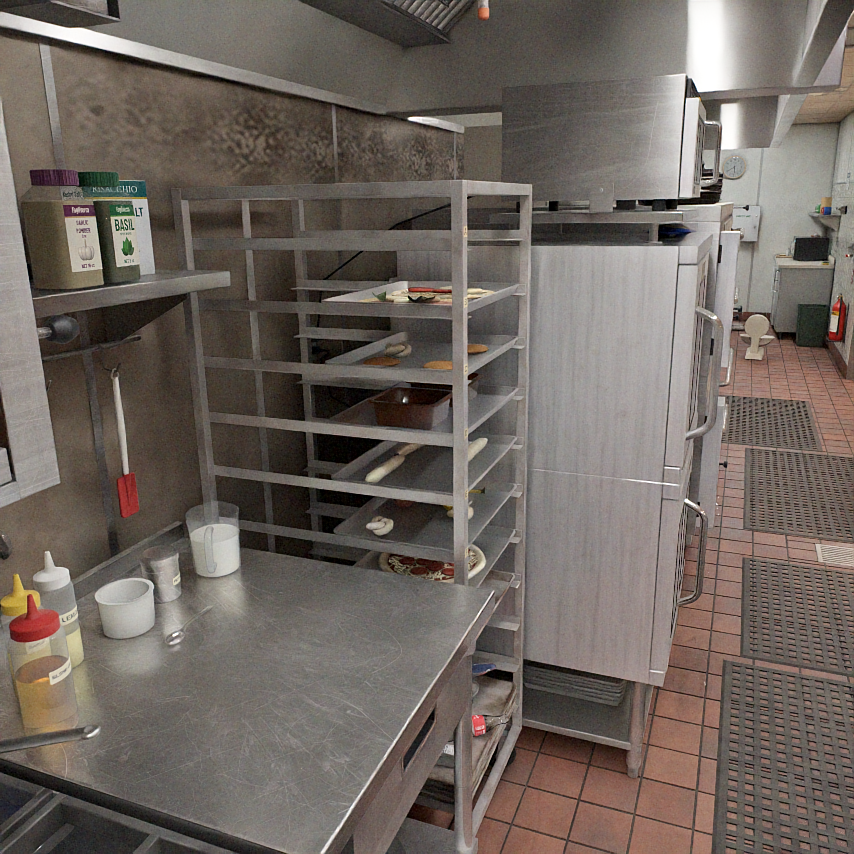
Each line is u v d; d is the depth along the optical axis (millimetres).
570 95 1958
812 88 2345
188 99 1867
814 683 2770
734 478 4831
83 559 1684
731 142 5148
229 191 1646
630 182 1959
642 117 1910
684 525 2386
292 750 1126
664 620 2142
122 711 1220
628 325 1965
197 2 1752
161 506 1904
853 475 4836
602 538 2142
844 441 5528
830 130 10093
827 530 4041
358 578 1643
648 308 1936
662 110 1889
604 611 2197
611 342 1992
